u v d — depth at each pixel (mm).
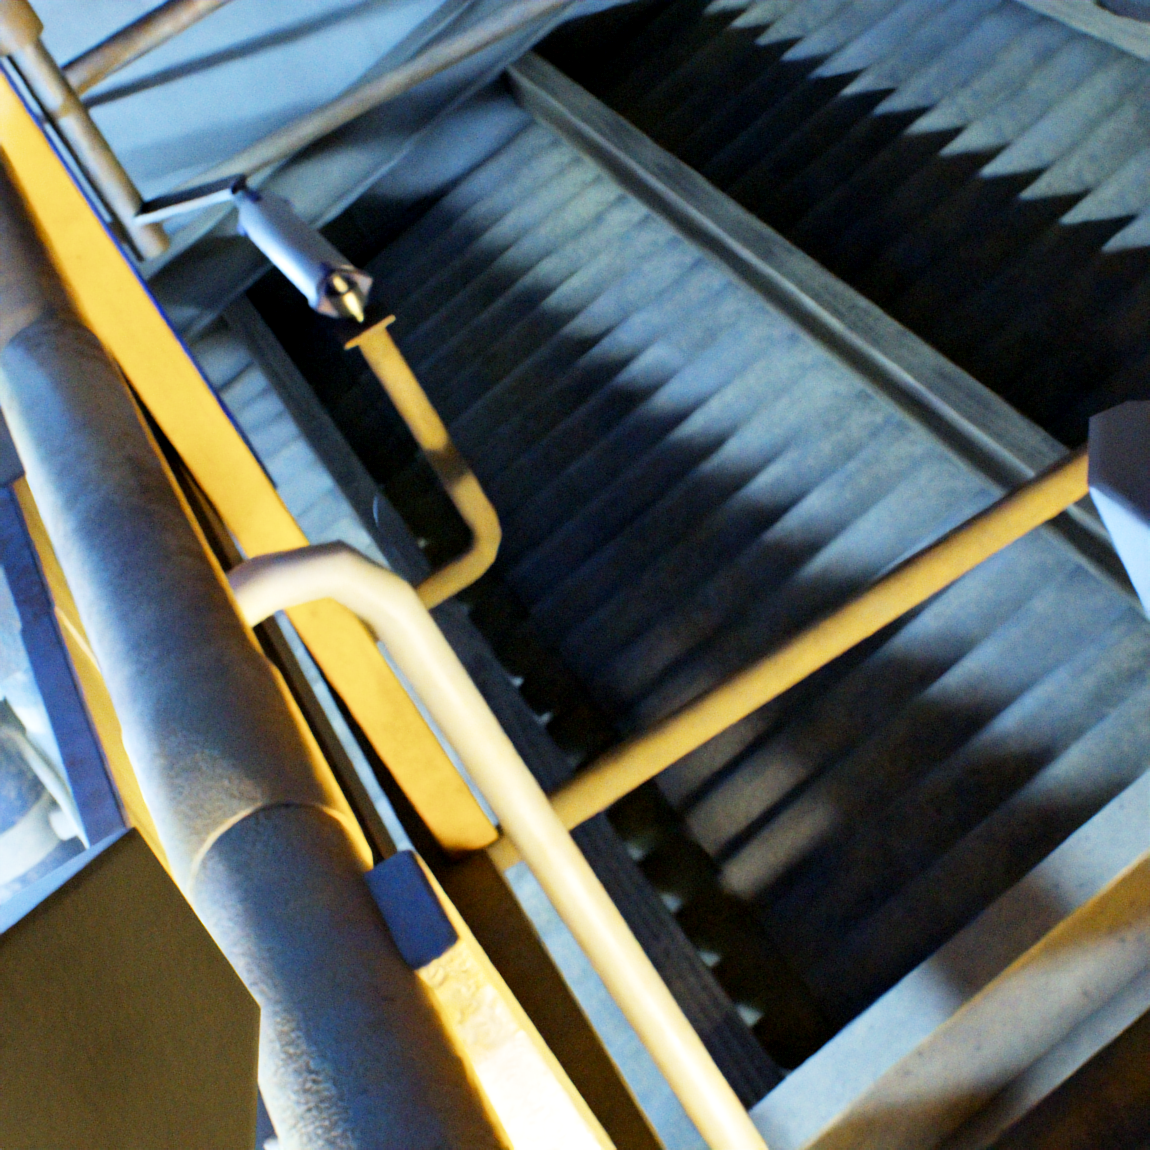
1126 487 84
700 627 4203
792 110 5225
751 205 5093
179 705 1027
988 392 3836
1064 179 4455
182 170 5774
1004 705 3675
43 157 2274
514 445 4973
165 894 113
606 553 4473
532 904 3957
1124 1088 3050
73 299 1486
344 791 1838
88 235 2309
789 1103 2840
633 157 5058
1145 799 2834
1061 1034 2891
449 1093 796
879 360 4082
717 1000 3284
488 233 5628
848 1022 3424
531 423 4975
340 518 5233
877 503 4187
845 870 3570
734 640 4085
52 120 3378
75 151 3398
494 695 4059
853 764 3704
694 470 4478
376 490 4766
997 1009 2854
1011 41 4853
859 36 5236
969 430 3811
